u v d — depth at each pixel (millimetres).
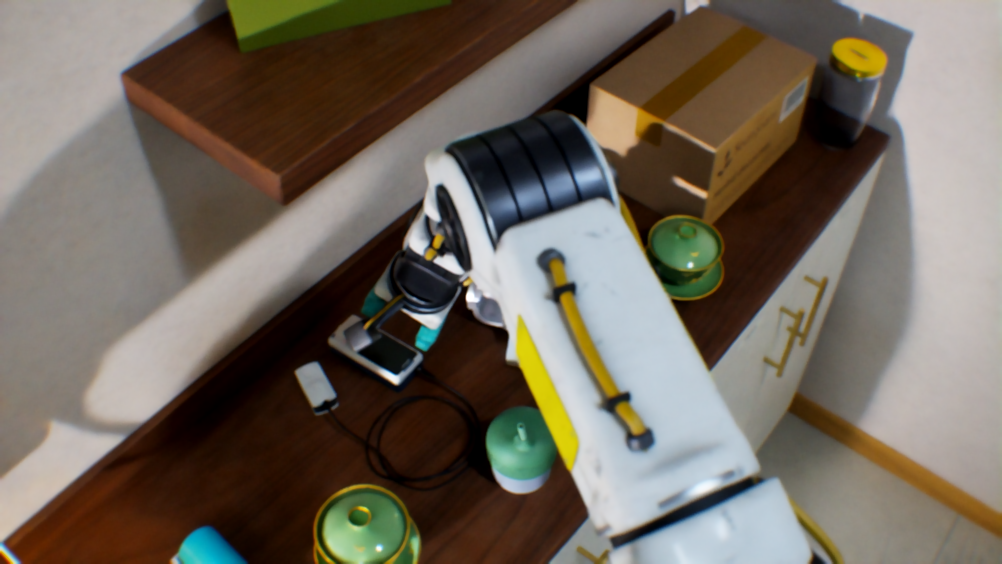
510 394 1201
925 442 2009
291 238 1174
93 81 822
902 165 1643
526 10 908
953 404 1889
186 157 965
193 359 1129
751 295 1316
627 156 1396
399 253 916
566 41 1484
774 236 1395
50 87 786
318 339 1256
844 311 1950
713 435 431
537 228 483
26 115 779
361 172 1226
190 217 1012
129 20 822
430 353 1243
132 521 1065
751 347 1416
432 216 651
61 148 828
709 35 1452
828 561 419
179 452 1133
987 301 1683
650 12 1670
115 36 818
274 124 784
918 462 2061
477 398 1196
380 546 975
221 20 894
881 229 1760
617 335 455
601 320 459
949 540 2012
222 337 1155
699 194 1338
